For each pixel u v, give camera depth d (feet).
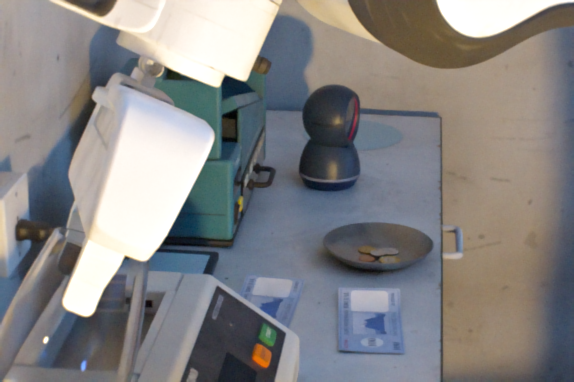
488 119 7.708
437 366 4.746
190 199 5.677
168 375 3.776
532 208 7.856
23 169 5.027
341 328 5.015
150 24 2.347
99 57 6.148
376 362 4.770
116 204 2.191
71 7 2.342
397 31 2.271
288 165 6.777
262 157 6.703
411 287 5.391
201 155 2.229
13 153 4.888
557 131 7.690
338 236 5.756
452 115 7.721
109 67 6.360
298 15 7.618
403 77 7.676
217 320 4.213
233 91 6.604
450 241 7.973
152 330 4.045
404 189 6.474
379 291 5.270
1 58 4.679
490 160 7.786
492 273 8.014
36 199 5.225
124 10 2.349
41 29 5.165
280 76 7.745
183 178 2.217
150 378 3.756
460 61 2.321
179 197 2.216
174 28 2.349
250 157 6.406
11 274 4.930
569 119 7.660
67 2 2.341
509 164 7.783
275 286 5.355
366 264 5.441
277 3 2.456
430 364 4.760
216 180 5.638
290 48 7.685
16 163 4.932
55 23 5.362
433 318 5.120
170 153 2.211
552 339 8.117
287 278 5.403
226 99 5.794
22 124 4.984
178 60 2.397
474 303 8.088
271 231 5.935
